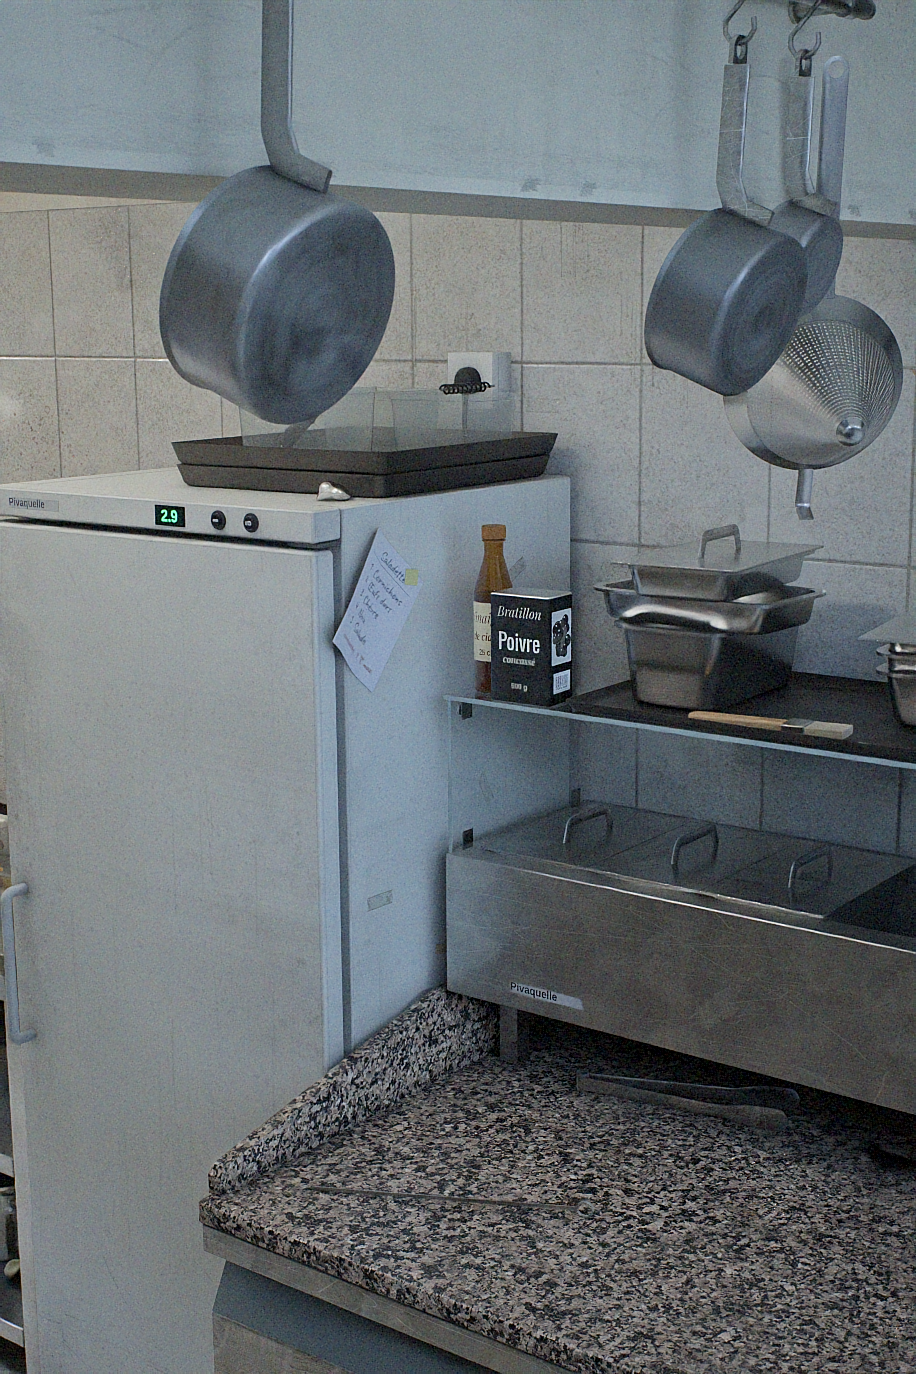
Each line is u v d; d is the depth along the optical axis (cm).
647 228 251.1
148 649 241.2
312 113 113.5
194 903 244.0
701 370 144.4
